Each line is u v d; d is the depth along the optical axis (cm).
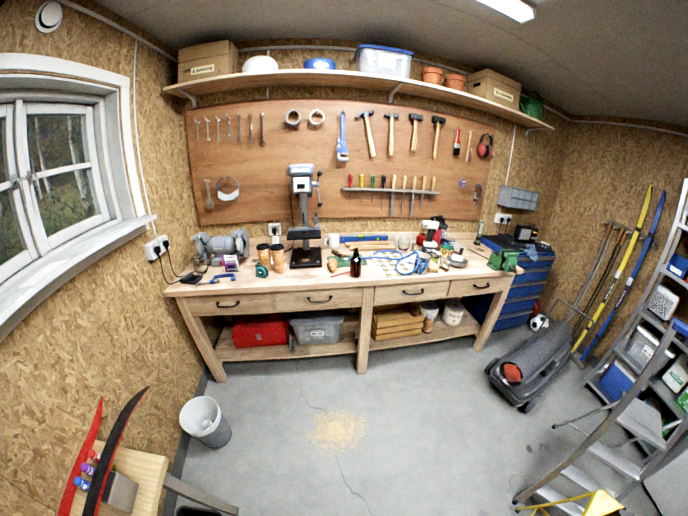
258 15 71.6
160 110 89.6
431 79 113.9
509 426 122.7
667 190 77.8
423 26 84.7
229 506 70.2
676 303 69.7
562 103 133.9
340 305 132.7
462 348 194.6
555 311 208.0
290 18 79.1
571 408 123.9
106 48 35.6
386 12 75.4
